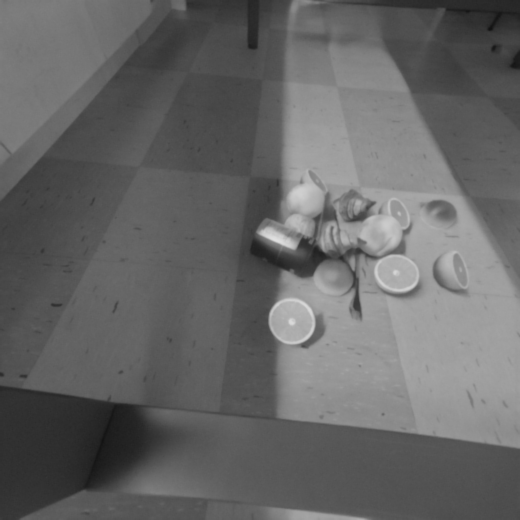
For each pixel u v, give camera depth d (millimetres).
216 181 670
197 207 615
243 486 170
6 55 493
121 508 324
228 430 187
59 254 521
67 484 150
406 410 399
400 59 1213
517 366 447
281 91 976
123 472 171
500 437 388
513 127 905
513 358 455
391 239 506
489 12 1683
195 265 525
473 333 476
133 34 1082
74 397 147
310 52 1209
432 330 474
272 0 1645
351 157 763
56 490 142
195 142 762
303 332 419
